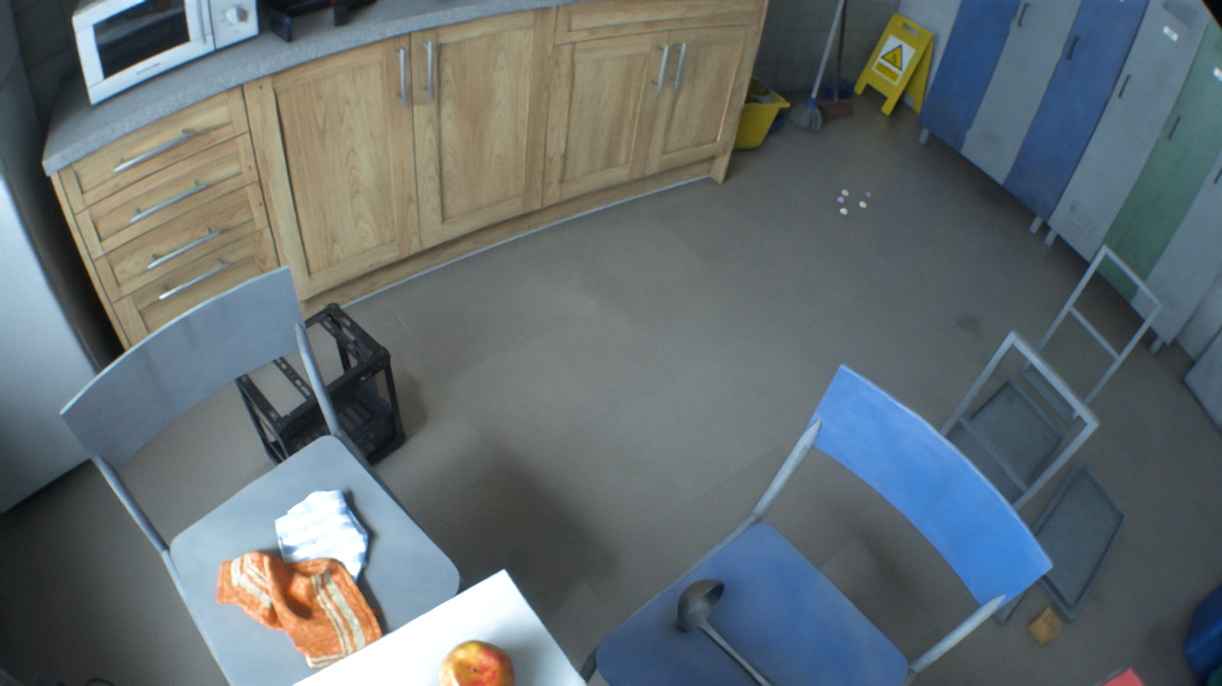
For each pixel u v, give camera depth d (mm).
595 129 1970
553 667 677
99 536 1419
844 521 1708
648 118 2051
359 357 1554
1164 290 2217
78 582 1333
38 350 1174
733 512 1691
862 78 3356
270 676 891
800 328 2111
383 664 656
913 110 3445
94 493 1486
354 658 654
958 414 1497
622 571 1568
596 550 1593
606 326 2014
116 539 1425
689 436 1813
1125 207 2237
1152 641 1544
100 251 1201
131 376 811
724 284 2189
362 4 1319
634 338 1998
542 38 1581
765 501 1138
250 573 941
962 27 2504
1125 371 2304
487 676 604
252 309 920
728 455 1791
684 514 1674
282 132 1347
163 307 1452
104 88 1013
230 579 960
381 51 1341
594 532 1620
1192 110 1653
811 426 1008
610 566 1573
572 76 1754
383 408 1633
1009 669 1485
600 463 1734
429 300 2006
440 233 1911
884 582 1613
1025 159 2617
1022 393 2056
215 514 1030
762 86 2670
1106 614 1597
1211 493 1964
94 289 1611
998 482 1826
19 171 960
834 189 2669
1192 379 2314
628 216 2349
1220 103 1492
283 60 1166
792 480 1766
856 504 1743
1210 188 1756
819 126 2941
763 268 2266
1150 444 2062
